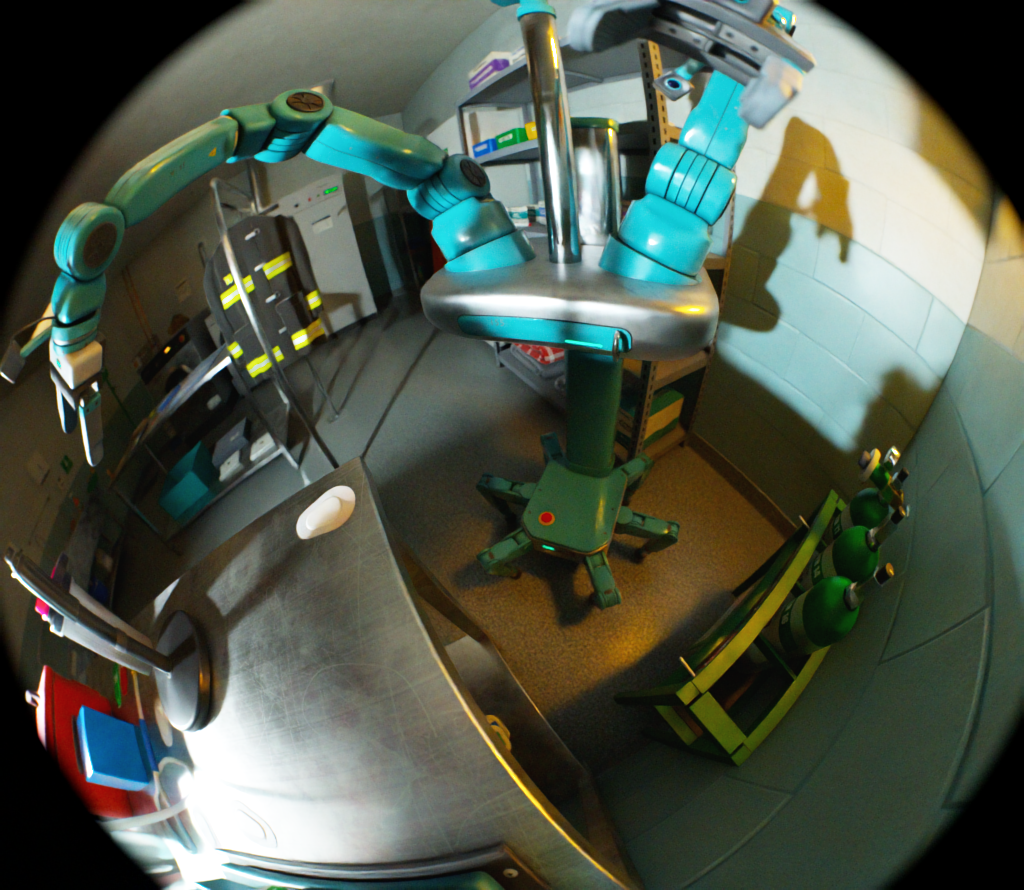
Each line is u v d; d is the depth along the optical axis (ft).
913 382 1.127
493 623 3.480
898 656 0.398
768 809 0.352
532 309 1.276
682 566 3.661
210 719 0.405
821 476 2.731
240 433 5.186
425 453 5.315
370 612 0.742
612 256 1.205
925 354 0.865
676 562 3.708
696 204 0.846
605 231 1.656
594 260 1.416
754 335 2.862
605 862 0.283
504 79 1.599
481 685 2.406
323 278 7.883
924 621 0.343
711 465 4.571
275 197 5.487
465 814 0.389
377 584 0.795
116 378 3.896
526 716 2.194
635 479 3.755
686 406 4.546
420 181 1.078
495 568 3.184
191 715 0.344
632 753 2.103
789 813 0.253
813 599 0.994
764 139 1.004
